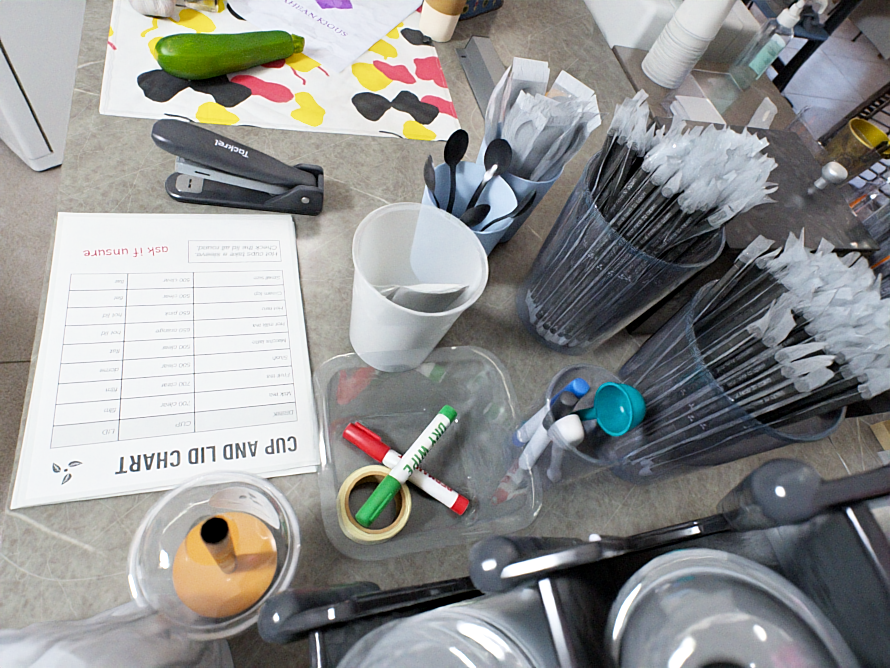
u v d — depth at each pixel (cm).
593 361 61.9
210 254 54.4
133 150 58.7
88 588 38.4
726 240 51.0
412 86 78.2
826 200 60.2
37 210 150.5
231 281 53.6
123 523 41.0
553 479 51.7
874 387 36.2
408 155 70.6
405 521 44.3
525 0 101.6
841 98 348.2
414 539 46.4
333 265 58.5
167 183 56.6
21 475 40.5
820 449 65.1
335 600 27.8
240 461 45.2
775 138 64.2
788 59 356.4
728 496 27.2
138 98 62.5
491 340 59.3
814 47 272.0
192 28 71.1
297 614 24.5
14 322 133.7
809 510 18.0
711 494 57.3
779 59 301.7
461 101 79.8
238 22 74.4
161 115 62.2
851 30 418.1
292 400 49.2
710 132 60.5
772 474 18.7
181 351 48.6
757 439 63.0
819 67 364.1
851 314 37.5
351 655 26.3
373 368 53.6
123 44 66.1
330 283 57.2
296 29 77.1
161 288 51.1
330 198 63.1
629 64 102.6
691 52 95.9
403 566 45.1
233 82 68.2
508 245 67.5
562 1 105.8
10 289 137.5
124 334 47.9
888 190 301.8
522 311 62.7
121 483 41.9
